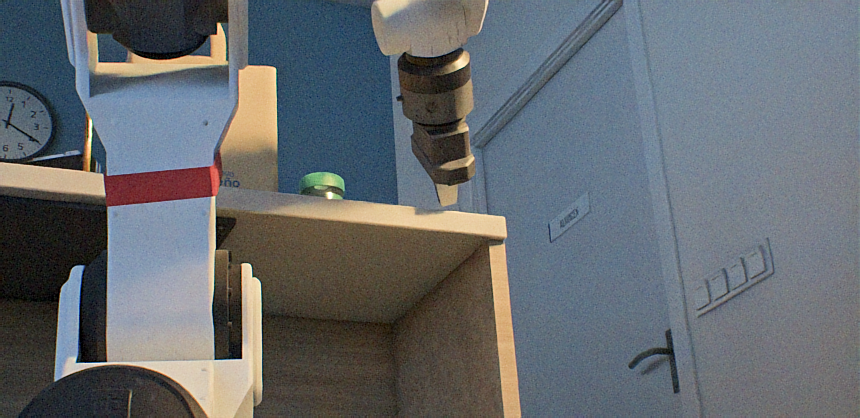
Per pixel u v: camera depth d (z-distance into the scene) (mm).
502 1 4282
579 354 3648
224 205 1501
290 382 1812
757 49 2965
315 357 1842
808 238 2730
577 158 3779
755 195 2914
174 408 792
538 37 4007
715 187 3059
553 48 3877
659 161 3272
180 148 1297
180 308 1290
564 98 3893
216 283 1306
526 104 4127
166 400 795
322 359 1845
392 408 1856
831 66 2721
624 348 3432
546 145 3969
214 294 1300
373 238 1608
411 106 1581
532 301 3945
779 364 2774
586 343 3618
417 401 1791
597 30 3750
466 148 1609
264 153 1612
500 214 4217
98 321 1277
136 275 1291
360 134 4397
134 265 1292
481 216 1633
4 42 4027
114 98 1286
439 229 1601
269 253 1631
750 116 2962
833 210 2667
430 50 1539
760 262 2847
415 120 1588
